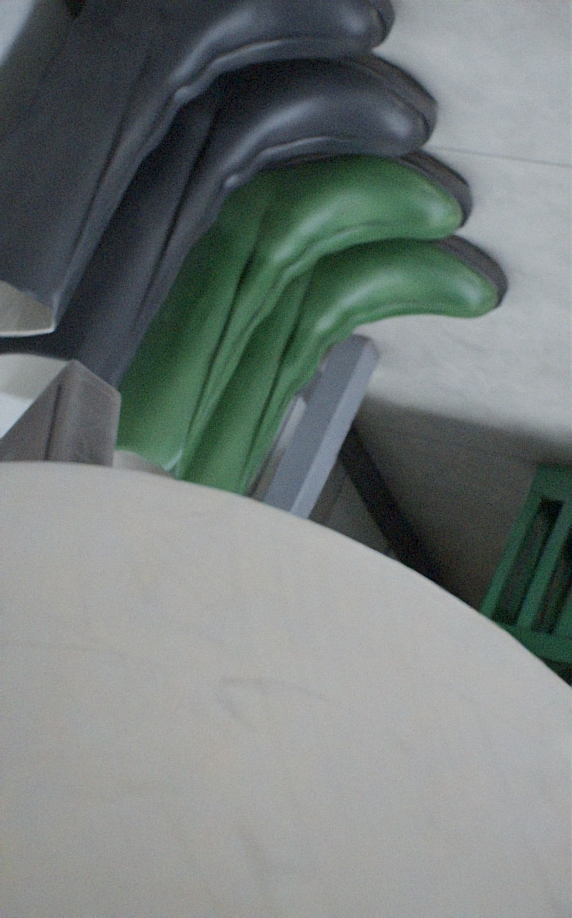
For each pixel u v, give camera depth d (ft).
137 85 5.658
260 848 0.279
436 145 6.210
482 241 6.593
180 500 0.362
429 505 8.668
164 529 0.348
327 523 8.271
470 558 8.999
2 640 0.311
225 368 6.308
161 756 0.291
